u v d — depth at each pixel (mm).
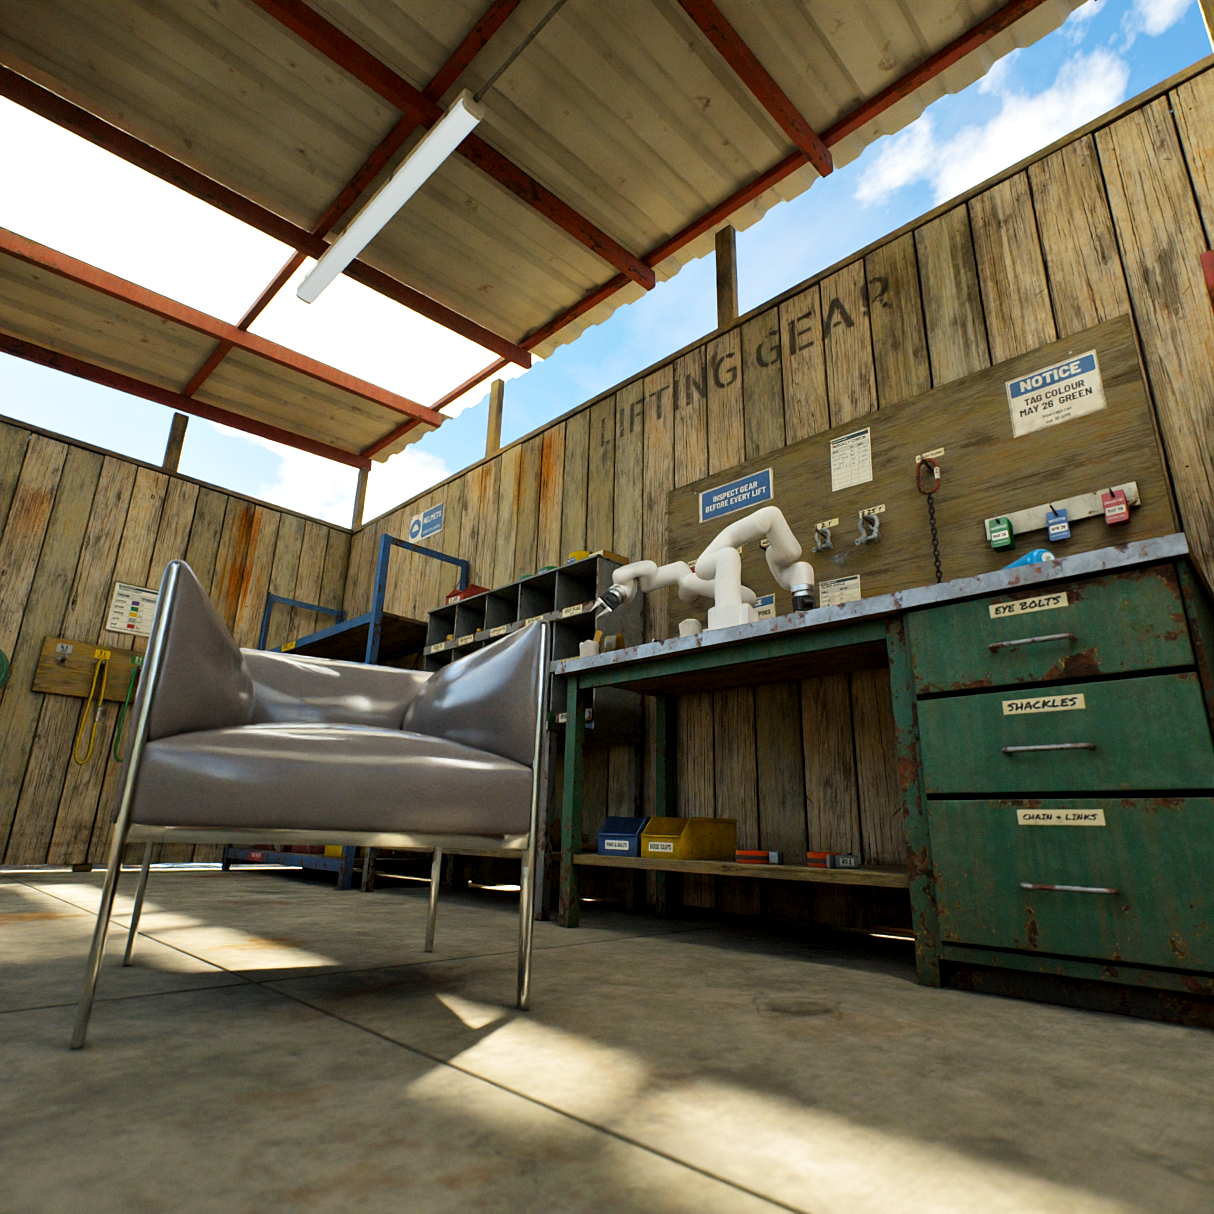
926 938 1579
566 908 2359
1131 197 2166
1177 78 2150
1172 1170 702
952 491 2316
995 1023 1254
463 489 4588
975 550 2223
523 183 3212
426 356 4655
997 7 2670
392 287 3860
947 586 1677
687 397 3327
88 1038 1023
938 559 2248
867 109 2977
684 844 2196
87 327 4369
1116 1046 1130
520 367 4790
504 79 2875
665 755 2846
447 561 4205
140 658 4426
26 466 4222
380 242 3740
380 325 4352
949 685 1639
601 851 2410
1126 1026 1257
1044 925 1410
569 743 2526
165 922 2187
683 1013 1265
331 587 5443
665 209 3522
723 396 3169
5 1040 1002
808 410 2829
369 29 2681
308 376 4850
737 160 3294
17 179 3336
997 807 1515
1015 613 1575
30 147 3168
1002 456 2229
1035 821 1460
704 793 2769
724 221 3642
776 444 2903
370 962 1651
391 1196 612
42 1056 941
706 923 2551
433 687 1623
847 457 2617
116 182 3360
